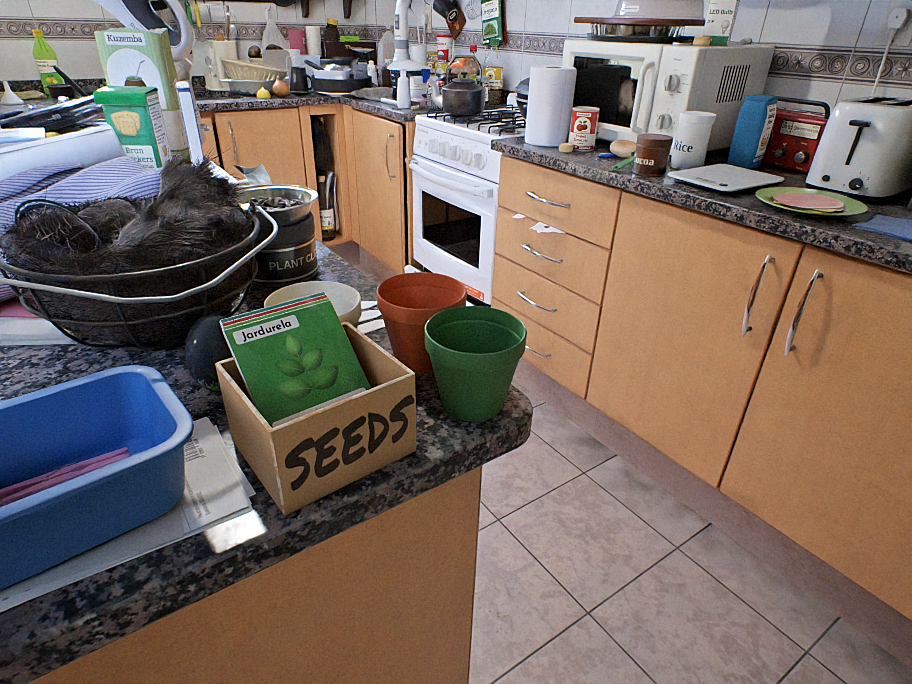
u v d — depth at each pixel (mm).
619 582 1365
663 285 1377
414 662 589
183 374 502
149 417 402
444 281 529
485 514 1542
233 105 2302
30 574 313
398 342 495
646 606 1311
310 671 492
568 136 1664
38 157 724
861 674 1188
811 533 1234
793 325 1107
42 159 726
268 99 2385
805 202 1123
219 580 343
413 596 535
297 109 2471
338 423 359
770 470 1274
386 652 550
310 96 2505
